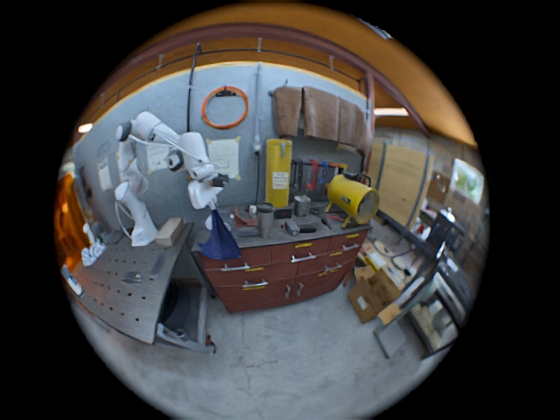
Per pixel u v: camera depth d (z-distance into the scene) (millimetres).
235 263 677
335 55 443
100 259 327
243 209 971
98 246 372
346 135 740
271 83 585
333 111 634
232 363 624
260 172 927
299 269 828
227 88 527
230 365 604
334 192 862
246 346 782
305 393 383
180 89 448
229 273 710
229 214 870
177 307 623
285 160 684
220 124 686
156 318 250
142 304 268
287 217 861
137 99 325
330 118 660
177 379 328
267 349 770
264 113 707
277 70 525
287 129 641
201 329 658
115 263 365
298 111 595
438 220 468
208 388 360
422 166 525
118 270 340
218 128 674
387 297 841
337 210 1015
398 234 2222
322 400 289
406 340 478
